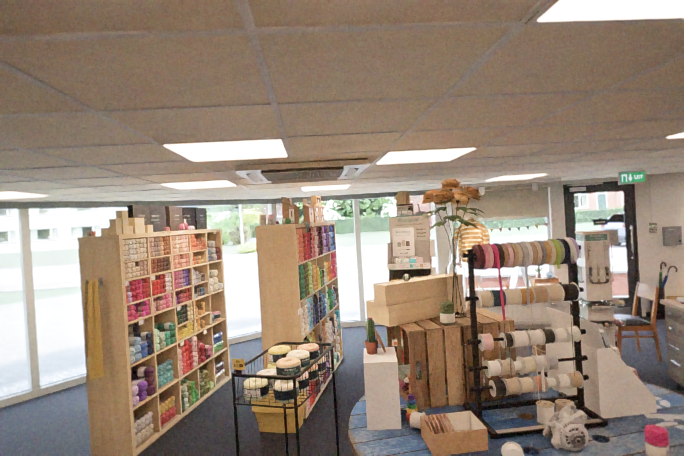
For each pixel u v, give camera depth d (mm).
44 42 997
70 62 1121
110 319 3630
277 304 4190
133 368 3961
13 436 4154
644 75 1540
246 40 1052
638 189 7129
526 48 1214
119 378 3624
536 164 4403
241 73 1277
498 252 2181
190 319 4631
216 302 5373
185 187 4504
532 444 2017
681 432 2044
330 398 4598
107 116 1638
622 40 1198
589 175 6471
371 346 2368
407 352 2917
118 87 1334
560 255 2210
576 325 2303
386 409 2244
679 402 2348
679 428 2081
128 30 963
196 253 5015
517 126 2317
